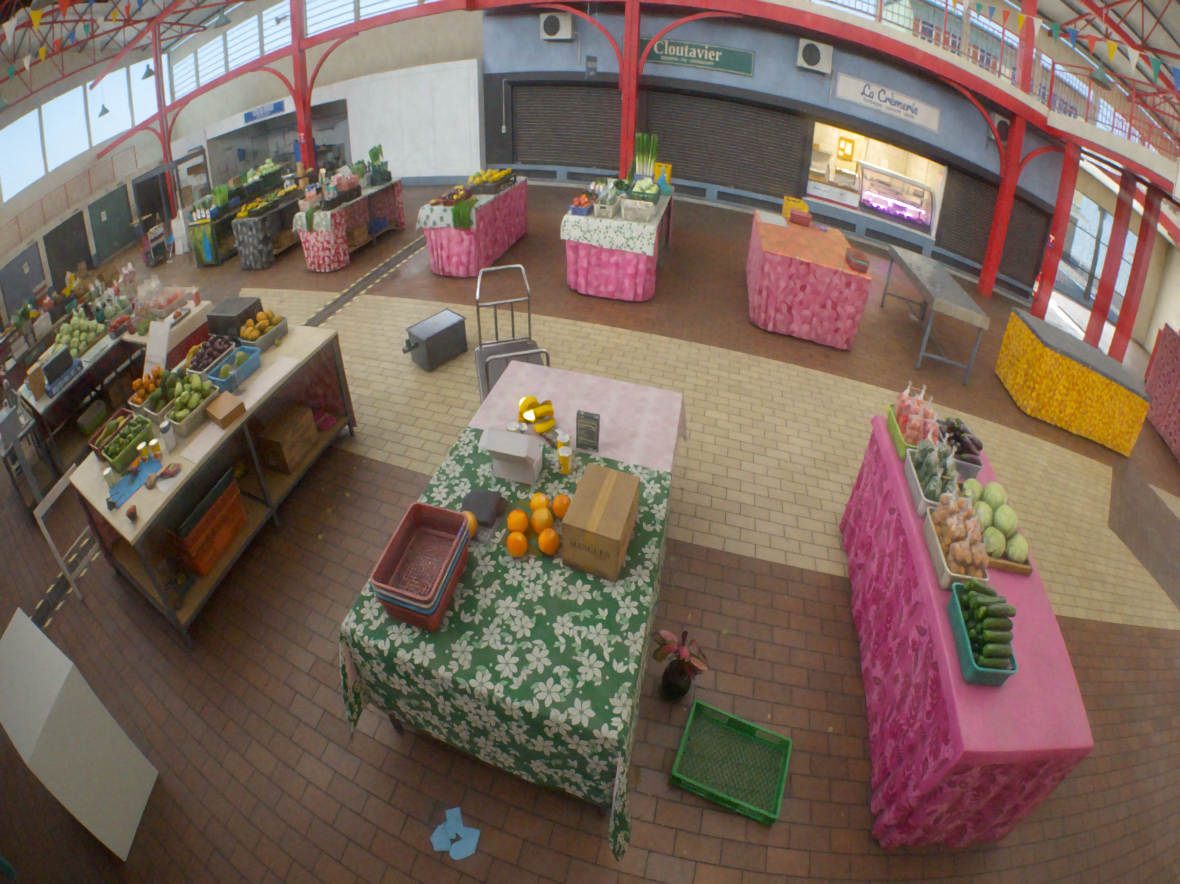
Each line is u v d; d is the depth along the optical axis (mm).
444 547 2164
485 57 10691
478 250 6940
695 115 10277
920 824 1702
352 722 2099
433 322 5187
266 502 3270
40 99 8841
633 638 1977
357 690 2088
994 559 2049
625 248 6167
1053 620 1764
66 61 9632
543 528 2308
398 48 14821
